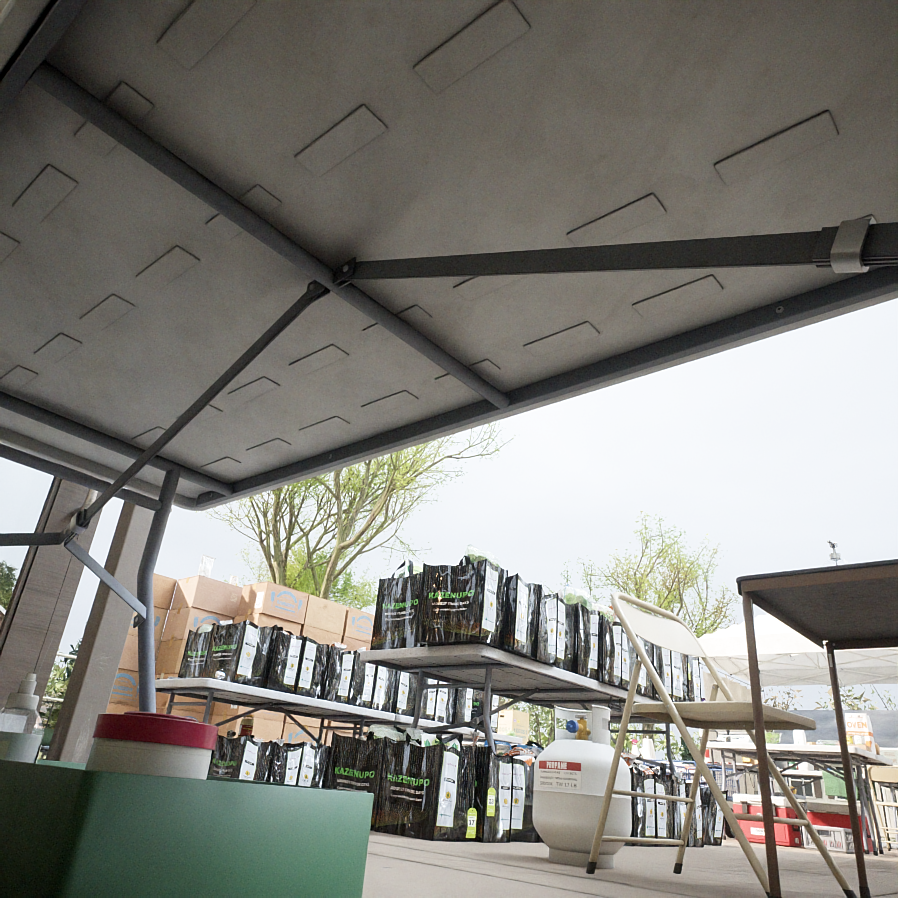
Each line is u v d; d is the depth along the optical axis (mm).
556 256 596
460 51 584
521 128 649
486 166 692
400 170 706
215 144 697
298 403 1166
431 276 710
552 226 757
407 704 5073
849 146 636
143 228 816
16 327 1031
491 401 1048
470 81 611
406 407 1147
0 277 925
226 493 1495
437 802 2612
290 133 677
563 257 590
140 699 1270
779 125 623
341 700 4595
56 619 2024
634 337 923
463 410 1122
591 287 841
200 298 928
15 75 613
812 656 10491
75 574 2090
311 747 4338
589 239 765
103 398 1211
